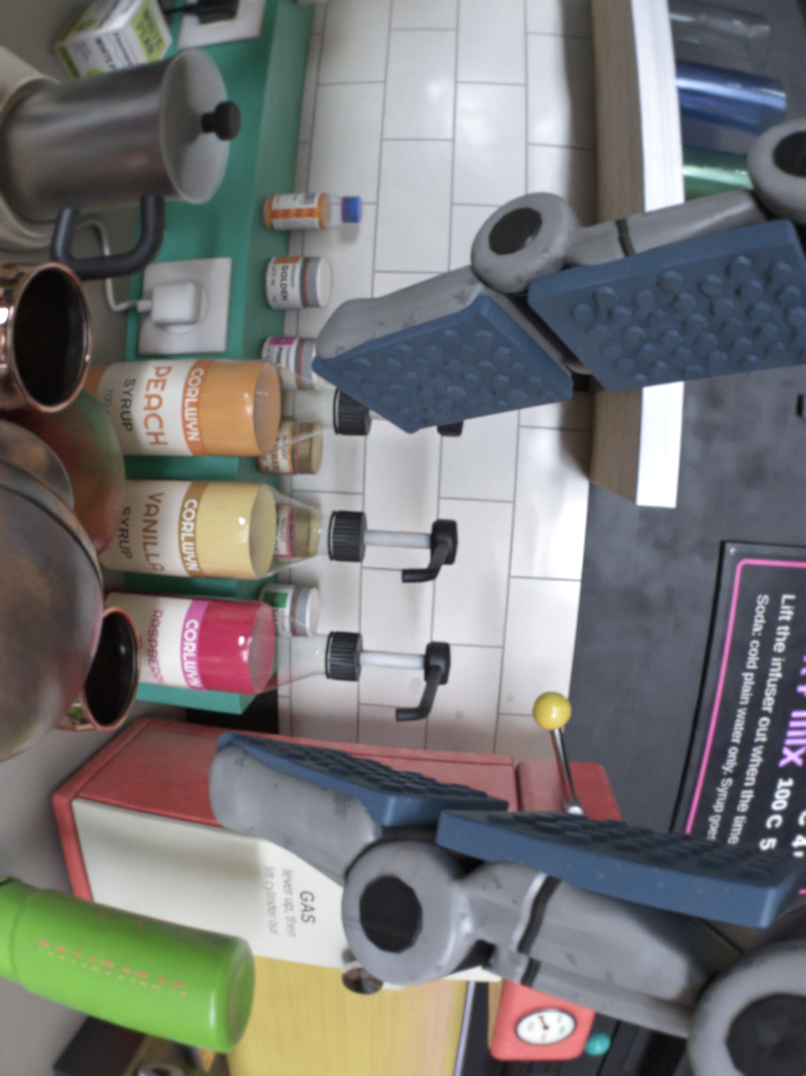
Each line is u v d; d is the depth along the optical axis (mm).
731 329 73
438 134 611
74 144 294
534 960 57
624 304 75
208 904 454
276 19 489
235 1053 874
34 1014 385
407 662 510
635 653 696
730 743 692
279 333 650
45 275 320
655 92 402
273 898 446
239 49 496
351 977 420
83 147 296
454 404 108
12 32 292
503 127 603
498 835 59
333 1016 832
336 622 710
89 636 280
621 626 693
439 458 671
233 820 82
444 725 720
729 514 662
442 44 589
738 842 714
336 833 70
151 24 370
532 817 65
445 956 57
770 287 65
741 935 55
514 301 87
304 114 617
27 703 242
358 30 592
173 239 535
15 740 245
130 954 295
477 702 712
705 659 691
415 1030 824
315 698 728
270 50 495
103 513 402
